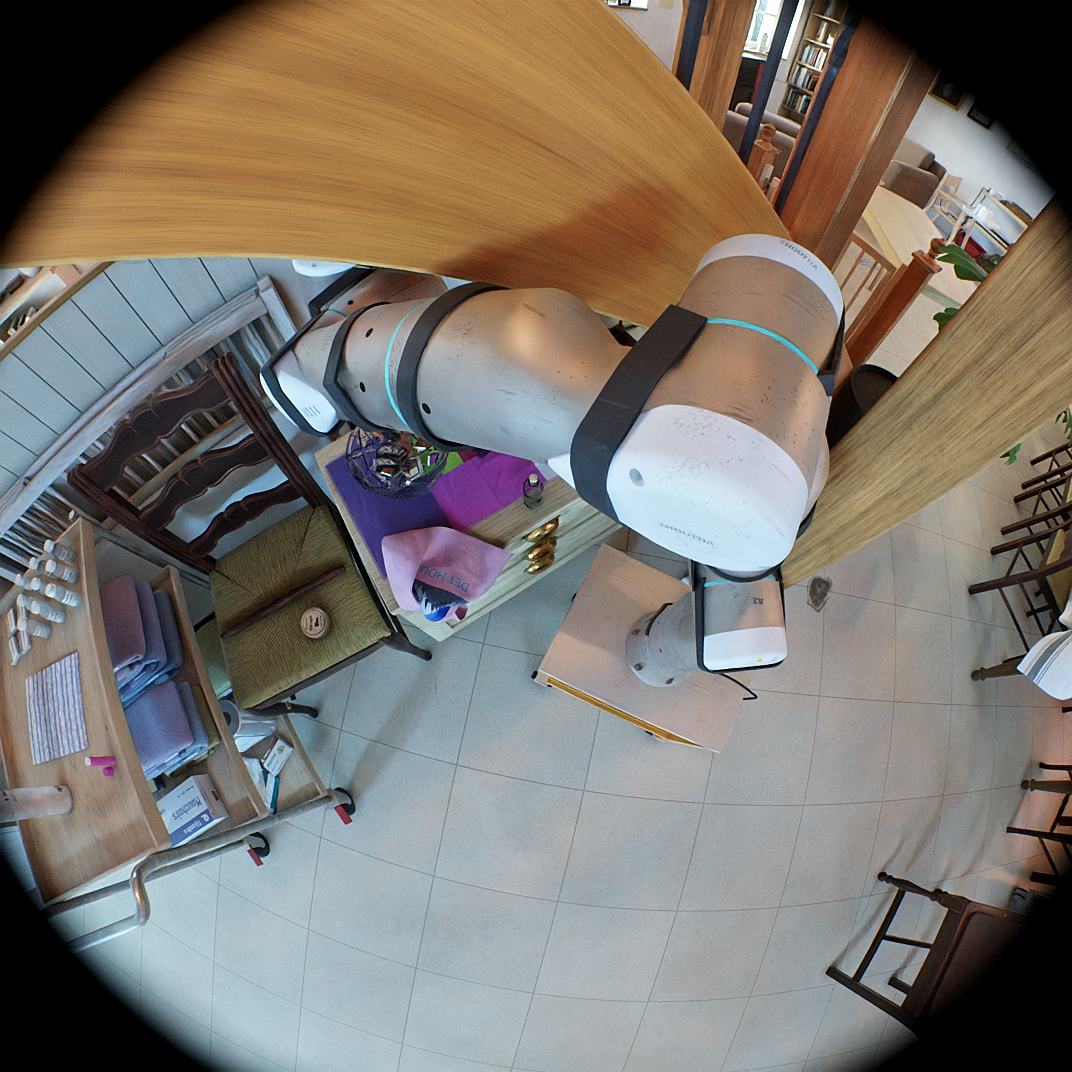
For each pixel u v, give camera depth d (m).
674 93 0.222
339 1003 0.905
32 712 0.480
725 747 1.289
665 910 1.092
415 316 0.251
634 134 0.250
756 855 1.150
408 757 1.268
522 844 1.180
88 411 0.725
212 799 0.727
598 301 0.426
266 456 0.839
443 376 0.232
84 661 0.536
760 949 1.010
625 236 0.357
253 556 1.002
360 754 1.263
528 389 0.207
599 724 1.320
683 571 1.496
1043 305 0.231
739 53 0.828
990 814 1.101
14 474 0.649
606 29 0.157
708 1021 0.903
